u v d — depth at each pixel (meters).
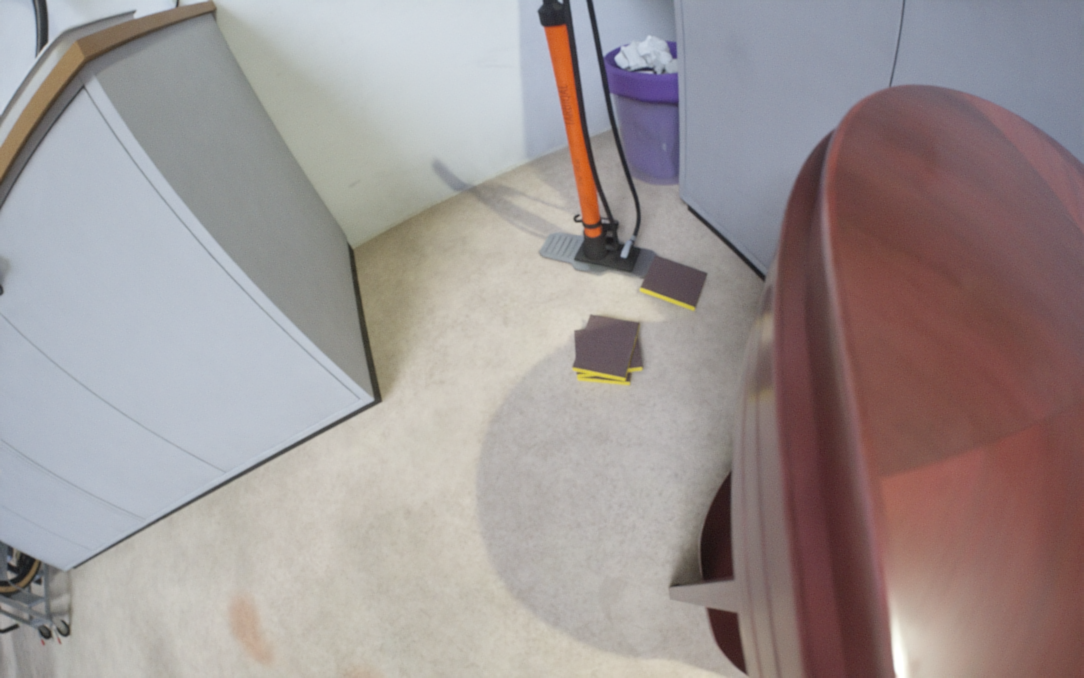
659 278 0.843
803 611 0.080
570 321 0.857
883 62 0.293
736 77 0.545
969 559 0.052
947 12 0.172
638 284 0.873
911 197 0.112
